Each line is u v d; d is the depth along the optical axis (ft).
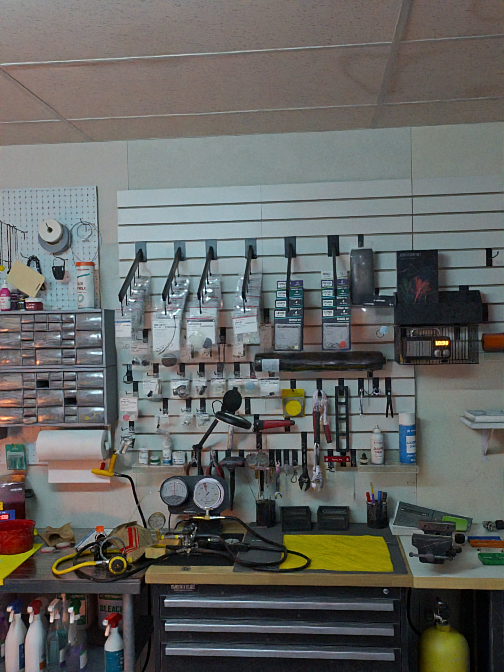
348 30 6.666
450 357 10.082
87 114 9.133
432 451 10.141
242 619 8.457
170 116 9.258
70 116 9.208
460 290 9.976
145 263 10.399
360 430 10.167
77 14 6.206
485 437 10.053
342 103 8.898
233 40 6.834
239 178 10.298
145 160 10.421
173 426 10.424
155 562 8.675
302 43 6.947
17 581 8.543
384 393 10.121
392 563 8.529
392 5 6.166
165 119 9.420
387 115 9.477
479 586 8.069
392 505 10.215
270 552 9.016
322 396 10.013
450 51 7.265
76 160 10.519
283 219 10.233
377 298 9.701
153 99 8.571
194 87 8.165
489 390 10.043
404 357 9.487
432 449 10.140
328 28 6.608
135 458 10.491
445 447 10.122
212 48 7.020
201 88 8.205
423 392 10.130
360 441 10.171
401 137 10.066
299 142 10.202
